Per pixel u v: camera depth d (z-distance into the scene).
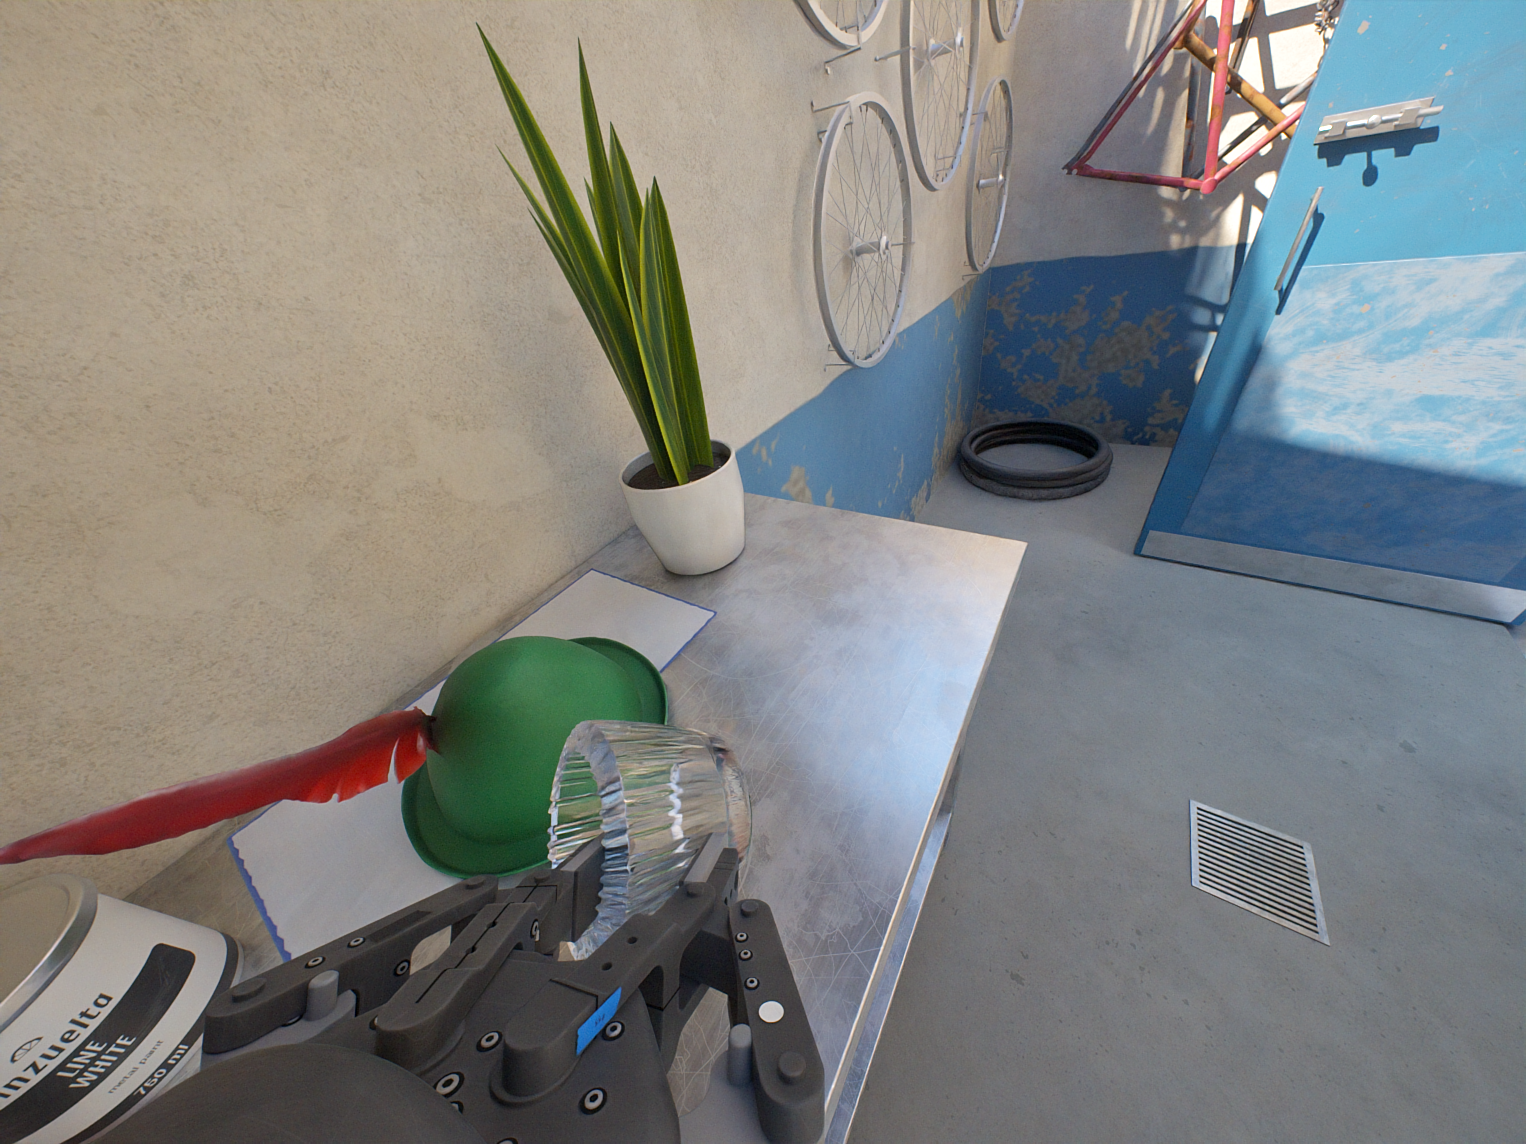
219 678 0.412
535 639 0.385
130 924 0.286
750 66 0.755
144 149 0.325
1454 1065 0.740
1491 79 0.887
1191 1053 0.790
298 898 0.363
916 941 0.962
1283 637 1.389
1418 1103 0.718
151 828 0.166
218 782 0.184
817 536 0.648
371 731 0.270
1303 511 1.404
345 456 0.449
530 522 0.618
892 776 0.369
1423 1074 0.738
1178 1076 0.773
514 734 0.333
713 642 0.516
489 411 0.546
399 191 0.439
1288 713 1.211
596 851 0.167
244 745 0.435
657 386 0.487
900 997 0.899
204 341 0.365
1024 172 2.019
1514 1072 0.727
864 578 0.563
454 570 0.553
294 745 0.466
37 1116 0.249
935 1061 0.827
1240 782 1.102
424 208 0.457
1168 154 1.783
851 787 0.367
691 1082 0.254
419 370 0.482
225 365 0.376
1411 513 1.280
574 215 0.396
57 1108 0.253
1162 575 1.657
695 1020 0.273
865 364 1.187
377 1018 0.088
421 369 0.484
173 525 0.372
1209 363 1.331
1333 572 1.448
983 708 1.354
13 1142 0.249
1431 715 1.155
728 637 0.519
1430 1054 0.752
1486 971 0.813
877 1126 0.780
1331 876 0.944
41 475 0.320
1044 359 2.381
